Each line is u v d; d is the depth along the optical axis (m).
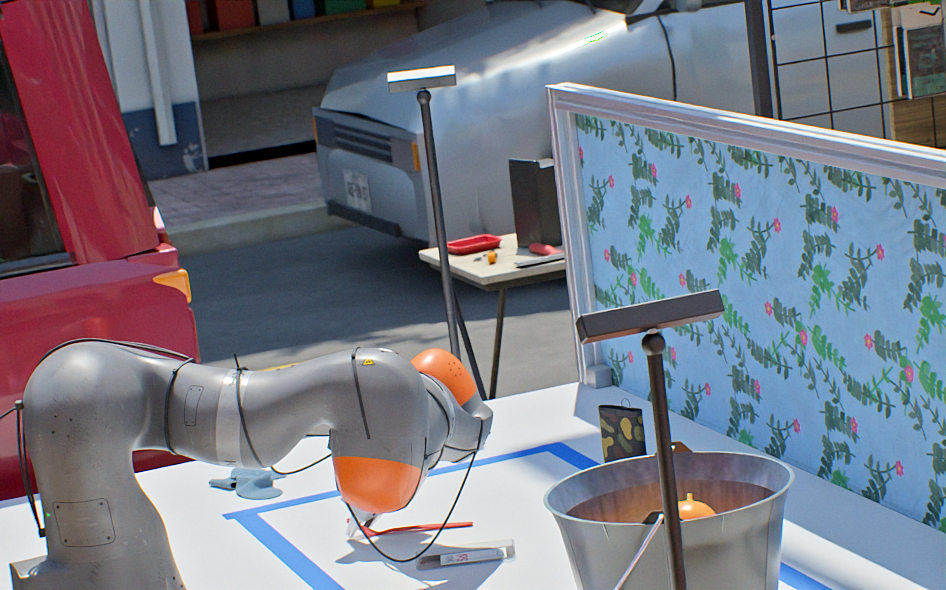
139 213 4.825
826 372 4.034
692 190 4.386
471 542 4.007
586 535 3.239
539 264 6.425
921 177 3.561
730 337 4.350
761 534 3.238
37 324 4.733
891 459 3.882
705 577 3.211
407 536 4.081
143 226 4.827
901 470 3.859
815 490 4.055
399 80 4.692
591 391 4.864
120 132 4.821
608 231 4.774
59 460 3.539
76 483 3.550
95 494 3.559
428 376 3.770
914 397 3.779
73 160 4.792
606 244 4.794
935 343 3.691
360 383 3.521
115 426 3.551
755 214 4.171
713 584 3.217
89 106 4.805
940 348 3.680
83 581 3.602
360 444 3.515
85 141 4.800
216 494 4.468
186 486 4.545
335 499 4.344
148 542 3.622
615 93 4.605
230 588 3.925
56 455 3.538
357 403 3.517
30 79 4.774
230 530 4.237
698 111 4.270
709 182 4.315
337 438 3.539
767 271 4.168
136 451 4.823
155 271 4.826
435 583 3.826
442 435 3.712
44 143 4.777
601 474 3.458
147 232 4.829
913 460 3.817
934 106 4.812
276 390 3.542
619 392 4.830
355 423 3.517
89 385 3.540
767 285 4.177
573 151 4.831
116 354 3.619
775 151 3.972
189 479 4.589
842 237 3.901
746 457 3.429
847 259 3.899
